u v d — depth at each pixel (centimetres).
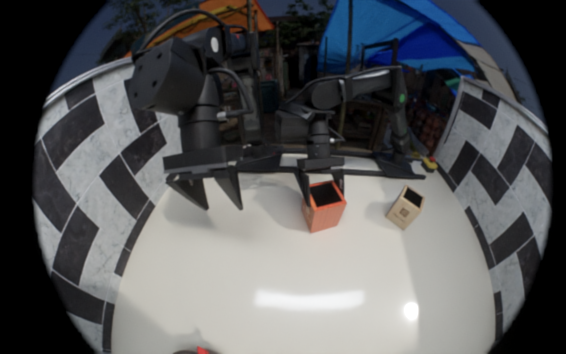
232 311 22.9
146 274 24.0
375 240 35.6
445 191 47.7
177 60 6.7
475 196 31.2
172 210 42.6
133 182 32.0
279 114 28.4
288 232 38.8
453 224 34.4
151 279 23.5
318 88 25.0
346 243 35.8
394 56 111.9
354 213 42.8
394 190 49.4
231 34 15.0
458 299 14.6
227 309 23.0
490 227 19.8
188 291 24.4
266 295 26.5
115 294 13.1
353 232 38.1
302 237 37.6
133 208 31.6
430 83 321.2
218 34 12.2
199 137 14.5
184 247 33.2
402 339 14.1
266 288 27.8
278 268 31.5
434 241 31.7
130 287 18.5
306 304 25.0
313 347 17.3
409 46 147.4
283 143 231.3
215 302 23.8
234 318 21.7
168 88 7.3
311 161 30.8
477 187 30.2
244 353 15.5
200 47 8.4
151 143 39.3
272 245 36.0
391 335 15.9
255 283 28.5
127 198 29.1
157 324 14.4
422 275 25.2
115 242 21.2
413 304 20.2
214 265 30.8
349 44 110.6
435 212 39.9
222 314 21.9
